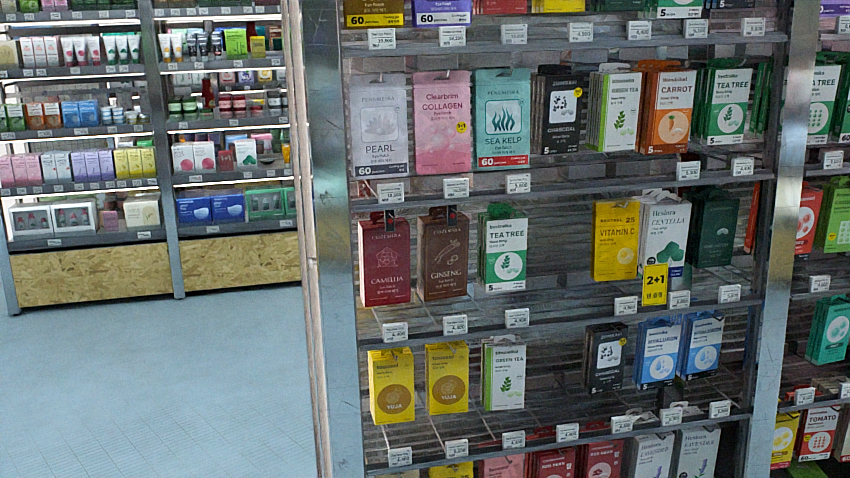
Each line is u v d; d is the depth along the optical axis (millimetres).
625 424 1628
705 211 1608
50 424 3186
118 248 4443
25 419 3232
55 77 4132
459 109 1438
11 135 4161
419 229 1523
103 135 4262
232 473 2803
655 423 1659
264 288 4763
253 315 4326
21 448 3006
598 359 1658
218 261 4593
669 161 1877
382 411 1577
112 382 3552
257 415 3216
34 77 4107
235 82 6987
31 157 4235
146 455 2936
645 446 1723
